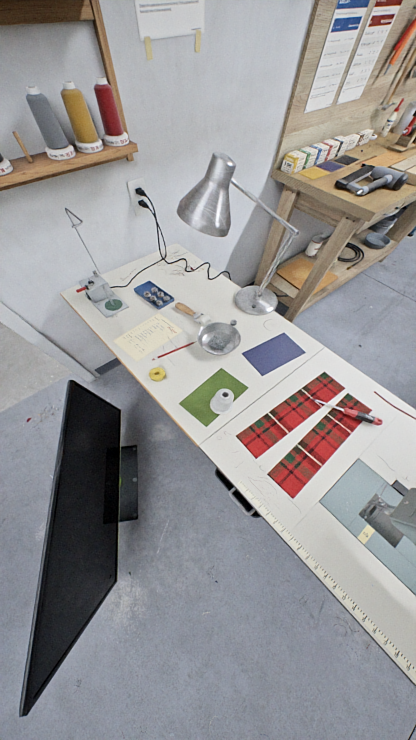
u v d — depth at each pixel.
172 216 0.933
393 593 0.458
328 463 0.573
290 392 0.665
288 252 1.823
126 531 1.106
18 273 0.745
